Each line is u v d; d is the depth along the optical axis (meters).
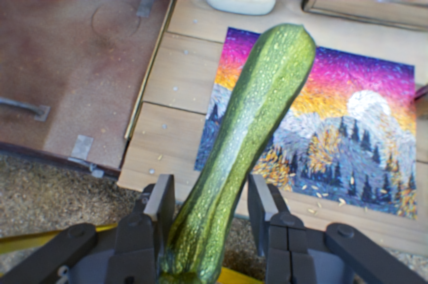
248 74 0.136
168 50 0.473
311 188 0.410
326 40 0.492
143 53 0.604
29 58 0.590
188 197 0.128
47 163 1.137
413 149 0.435
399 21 0.489
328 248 0.084
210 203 0.121
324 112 0.448
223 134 0.132
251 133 0.128
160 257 0.110
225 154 0.128
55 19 0.622
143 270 0.063
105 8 0.637
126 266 0.064
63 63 0.590
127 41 0.612
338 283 0.084
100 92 0.573
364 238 0.081
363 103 0.456
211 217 0.117
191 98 0.447
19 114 0.551
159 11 0.640
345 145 0.432
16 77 0.576
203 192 0.124
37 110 0.531
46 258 0.073
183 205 0.126
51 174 1.289
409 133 0.443
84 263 0.081
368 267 0.070
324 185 0.412
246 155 0.128
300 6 0.513
